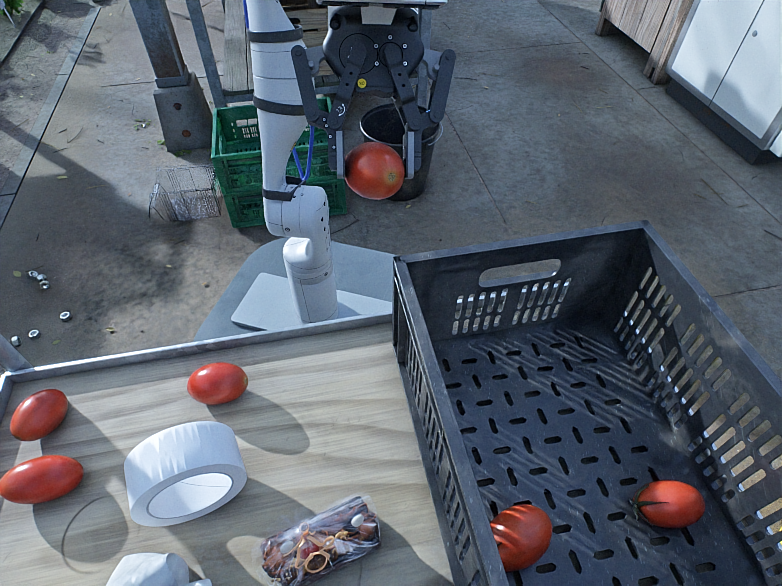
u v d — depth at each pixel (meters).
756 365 0.444
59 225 1.754
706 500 0.519
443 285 0.569
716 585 0.468
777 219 1.772
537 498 0.520
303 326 0.663
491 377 0.616
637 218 1.775
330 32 0.403
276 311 1.098
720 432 0.497
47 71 2.522
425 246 1.683
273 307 1.105
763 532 0.463
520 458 0.549
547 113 2.250
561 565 0.479
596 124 2.189
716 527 0.501
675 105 2.296
